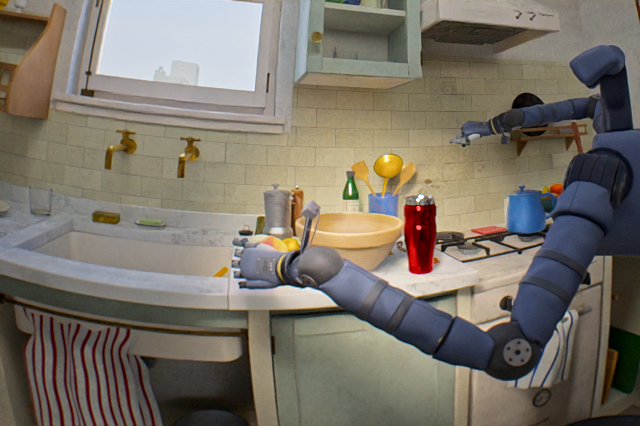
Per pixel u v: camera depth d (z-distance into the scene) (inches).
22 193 35.58
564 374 30.24
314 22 48.53
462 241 44.49
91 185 40.91
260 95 56.59
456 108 64.79
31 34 43.53
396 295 18.43
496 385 30.00
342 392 26.07
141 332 23.21
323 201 52.24
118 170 43.19
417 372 29.03
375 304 17.83
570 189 23.16
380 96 60.84
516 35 65.44
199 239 41.22
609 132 30.96
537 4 59.03
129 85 49.60
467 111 65.33
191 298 23.98
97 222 37.14
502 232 51.20
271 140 52.69
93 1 52.08
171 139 47.53
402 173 53.57
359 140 57.29
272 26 62.35
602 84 33.10
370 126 58.63
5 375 14.10
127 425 17.79
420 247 33.44
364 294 18.18
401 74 50.42
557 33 78.85
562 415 30.17
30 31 43.57
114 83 48.79
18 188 35.54
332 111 57.35
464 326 16.95
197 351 24.41
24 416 13.48
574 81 76.24
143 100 51.02
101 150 43.12
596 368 34.49
